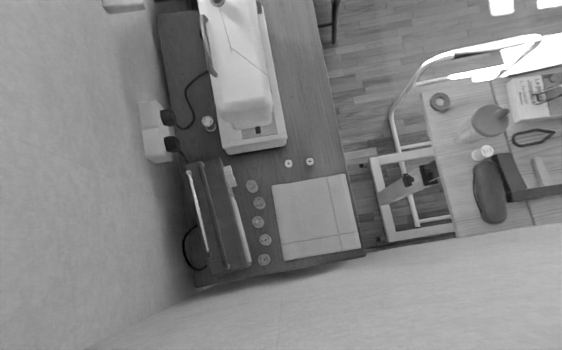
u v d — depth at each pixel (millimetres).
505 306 297
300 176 993
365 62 1856
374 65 1853
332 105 1030
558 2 1905
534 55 1860
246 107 730
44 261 423
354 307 391
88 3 680
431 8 1908
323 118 1023
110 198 604
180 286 889
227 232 800
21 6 489
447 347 221
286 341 298
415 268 669
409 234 1608
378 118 1803
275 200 970
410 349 227
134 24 920
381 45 1873
